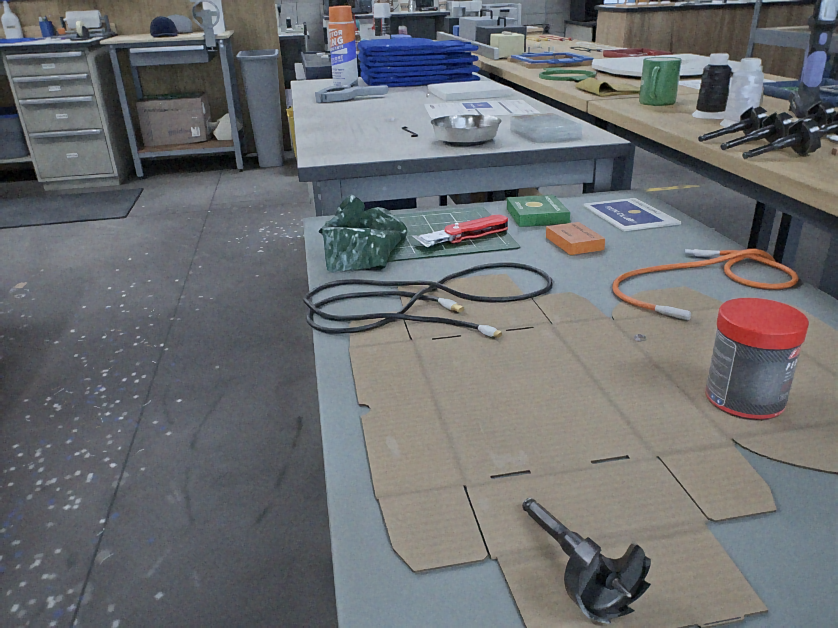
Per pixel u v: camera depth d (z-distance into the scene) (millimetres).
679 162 1306
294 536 1566
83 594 1434
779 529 511
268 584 1442
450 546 502
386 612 455
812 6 5101
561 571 478
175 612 1385
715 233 1091
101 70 4296
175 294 2835
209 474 1776
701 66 1898
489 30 2555
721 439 606
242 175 4599
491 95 1919
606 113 1494
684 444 602
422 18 7002
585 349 760
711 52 5115
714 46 5099
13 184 4582
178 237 3488
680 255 1011
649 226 1121
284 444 1882
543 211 1153
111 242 3452
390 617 451
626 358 739
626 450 597
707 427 623
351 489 567
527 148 1332
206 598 1415
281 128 4731
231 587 1438
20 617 1387
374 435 628
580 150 1342
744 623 438
